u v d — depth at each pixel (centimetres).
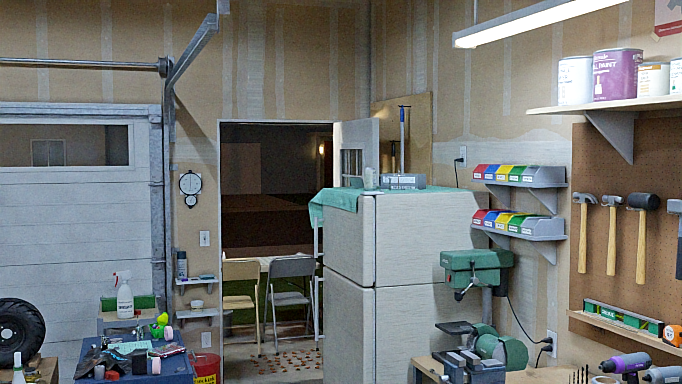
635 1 248.5
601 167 265.0
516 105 324.7
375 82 502.7
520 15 233.4
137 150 457.3
